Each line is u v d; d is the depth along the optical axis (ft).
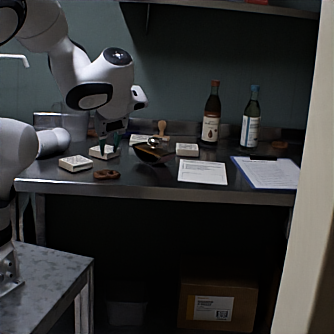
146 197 5.096
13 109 6.768
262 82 6.834
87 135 6.534
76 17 6.433
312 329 0.662
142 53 6.633
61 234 7.382
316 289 0.645
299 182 0.730
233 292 6.365
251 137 6.358
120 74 3.977
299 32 6.638
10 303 3.669
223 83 6.814
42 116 6.711
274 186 5.294
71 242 7.430
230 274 6.637
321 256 0.634
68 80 3.944
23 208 6.742
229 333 6.498
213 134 6.460
